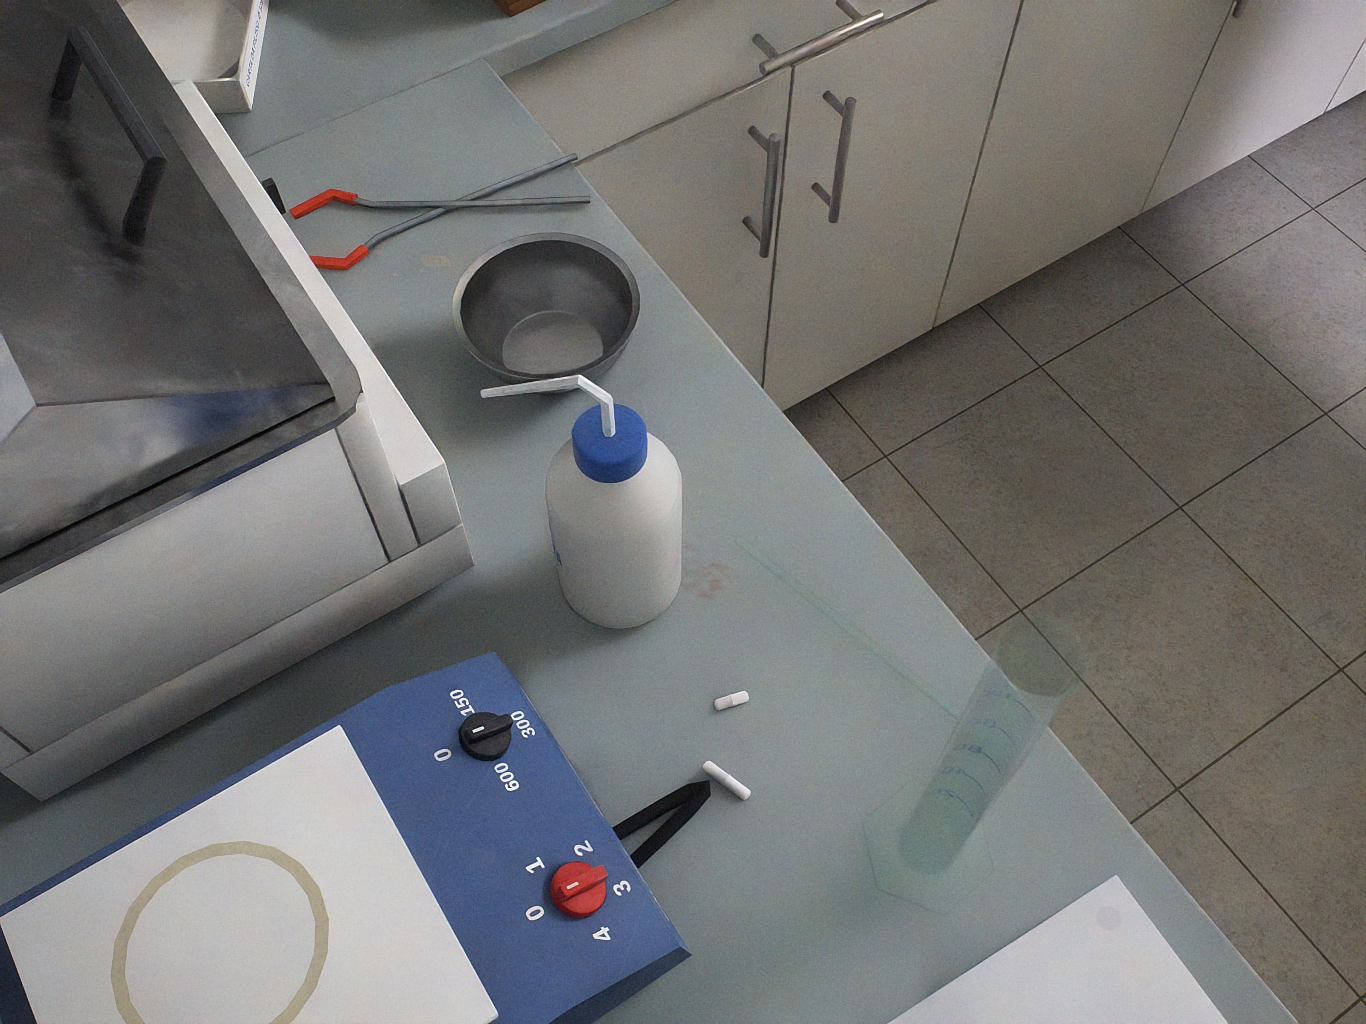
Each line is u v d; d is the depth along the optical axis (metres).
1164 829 1.586
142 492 0.546
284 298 0.600
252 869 0.572
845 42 1.259
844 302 1.648
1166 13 1.564
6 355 0.493
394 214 0.899
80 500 0.529
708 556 0.759
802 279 1.546
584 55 1.075
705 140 1.248
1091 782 0.689
